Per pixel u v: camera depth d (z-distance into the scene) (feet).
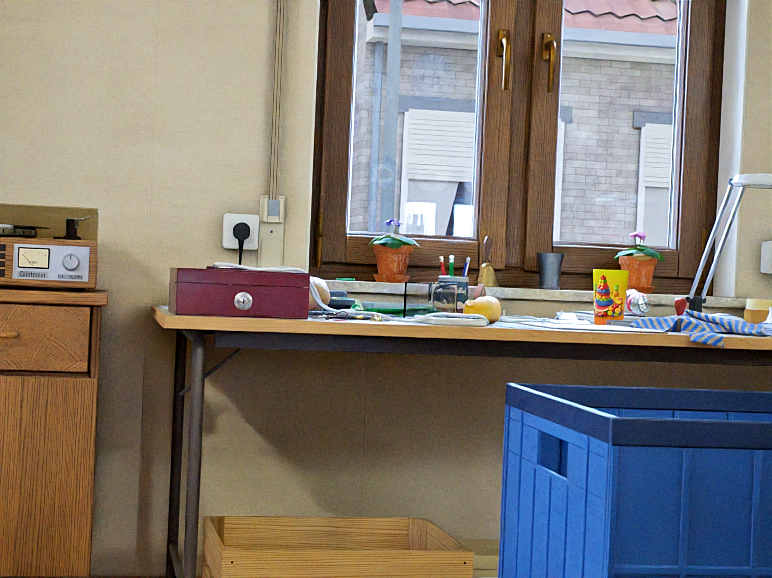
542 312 11.846
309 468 11.516
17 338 9.661
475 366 11.751
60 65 11.112
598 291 10.856
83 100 11.148
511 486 4.726
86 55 11.146
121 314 11.227
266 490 11.456
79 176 11.152
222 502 11.394
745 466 3.760
